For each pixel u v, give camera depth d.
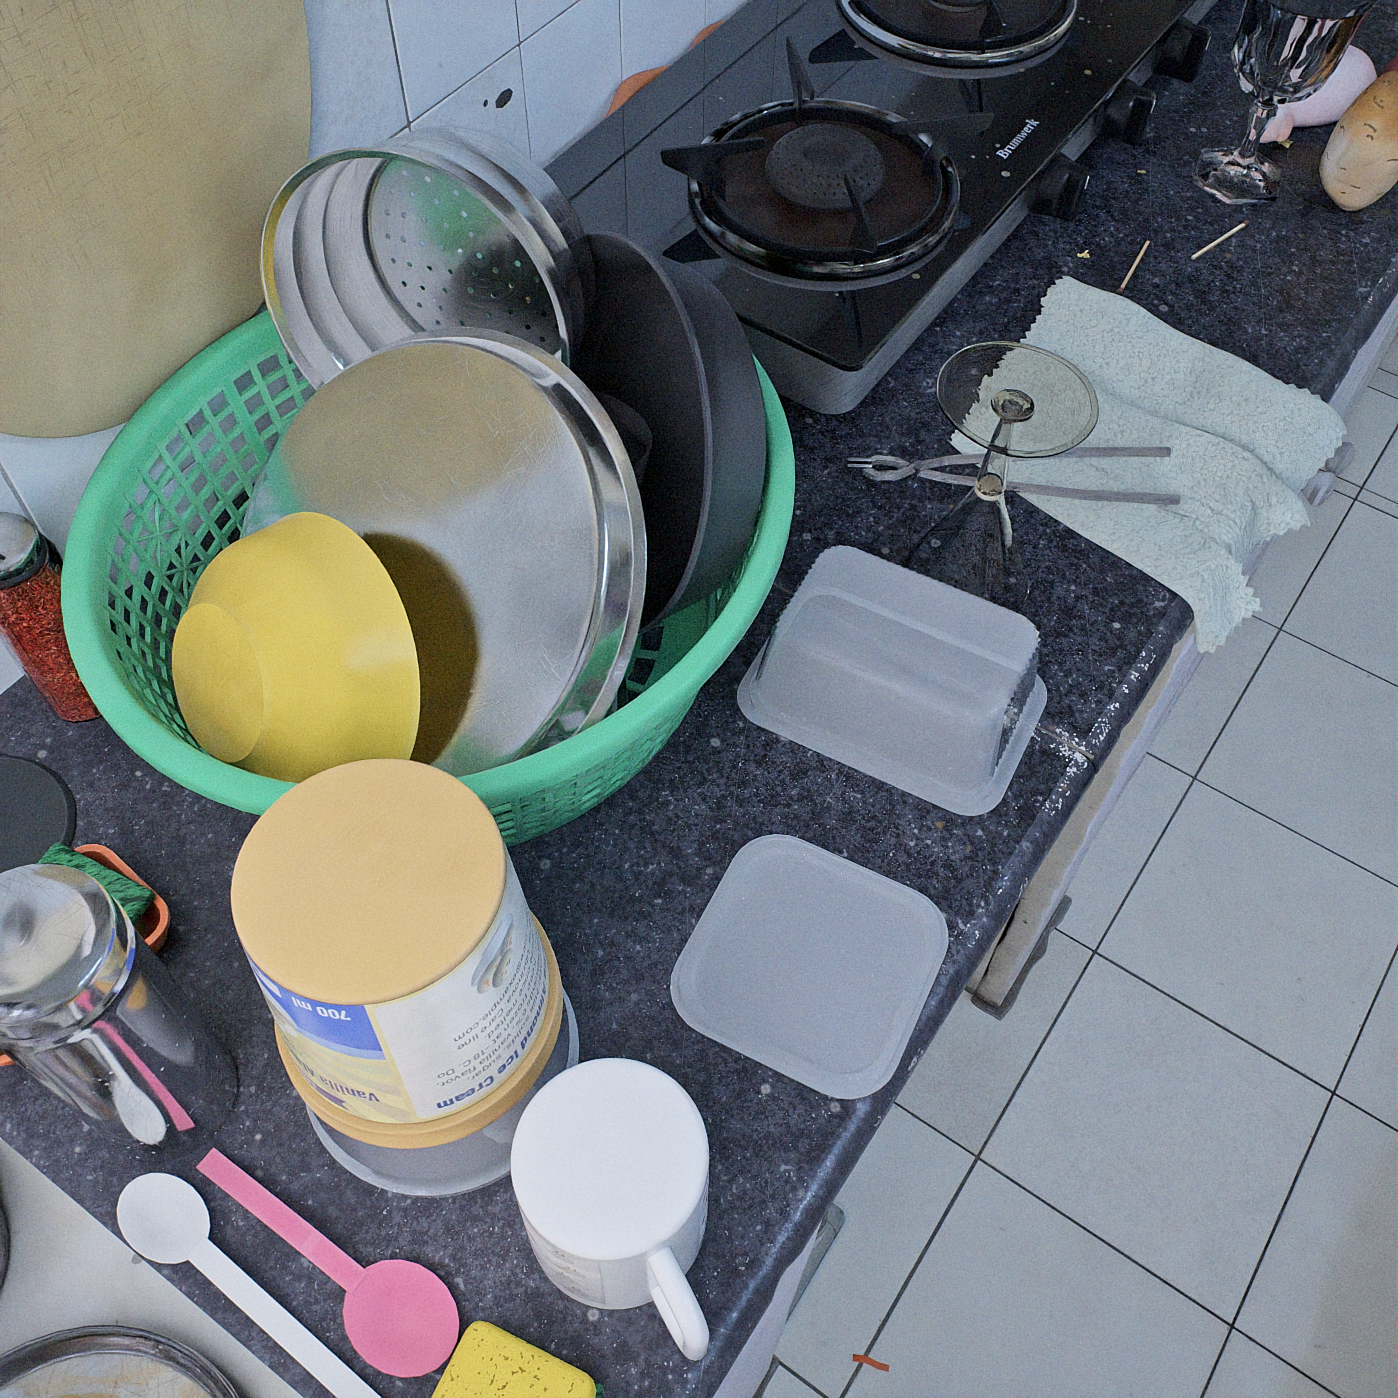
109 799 0.772
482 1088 0.588
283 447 0.770
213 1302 0.629
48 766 0.783
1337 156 1.042
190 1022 0.616
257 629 0.667
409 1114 0.581
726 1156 0.670
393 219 0.794
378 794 0.542
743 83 1.018
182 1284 0.633
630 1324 0.627
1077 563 0.881
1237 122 1.146
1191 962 1.683
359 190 0.780
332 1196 0.656
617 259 0.783
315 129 0.801
